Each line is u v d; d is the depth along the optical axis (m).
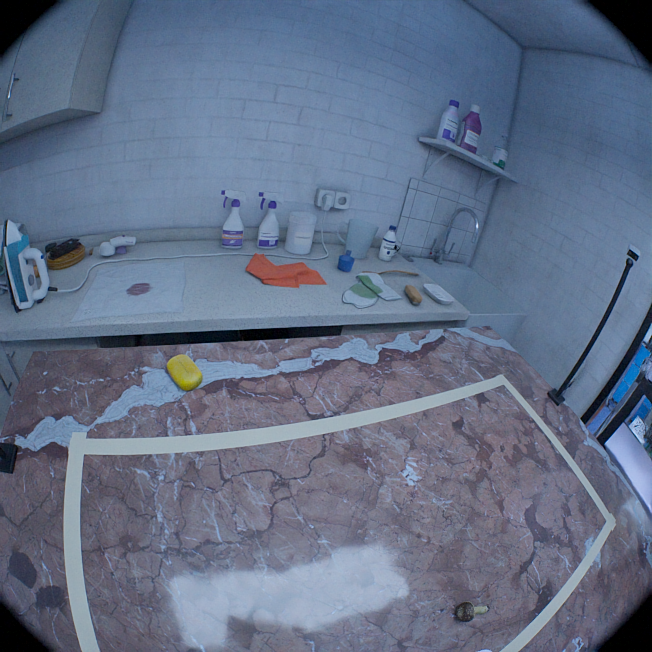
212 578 0.265
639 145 0.493
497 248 1.516
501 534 0.362
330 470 0.455
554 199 1.088
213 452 0.437
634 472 0.662
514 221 1.368
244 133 0.933
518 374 0.791
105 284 0.722
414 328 1.010
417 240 1.489
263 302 0.796
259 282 0.888
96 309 0.619
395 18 0.721
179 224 1.056
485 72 0.961
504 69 0.952
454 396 0.661
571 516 0.371
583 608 0.167
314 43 0.759
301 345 0.720
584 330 1.025
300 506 0.391
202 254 0.978
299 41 0.740
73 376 0.466
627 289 0.774
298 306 0.813
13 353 0.504
